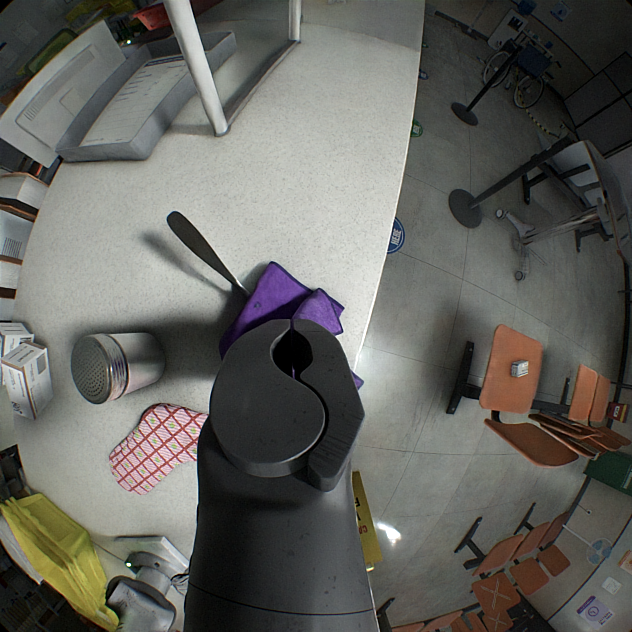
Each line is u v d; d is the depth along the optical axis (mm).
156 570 189
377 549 733
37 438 207
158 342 243
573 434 621
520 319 1409
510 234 1421
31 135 198
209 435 80
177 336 248
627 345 1615
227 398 85
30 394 145
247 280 257
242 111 260
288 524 51
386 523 1279
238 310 256
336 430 75
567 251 1518
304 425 76
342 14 288
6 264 180
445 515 1326
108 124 226
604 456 1334
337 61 278
